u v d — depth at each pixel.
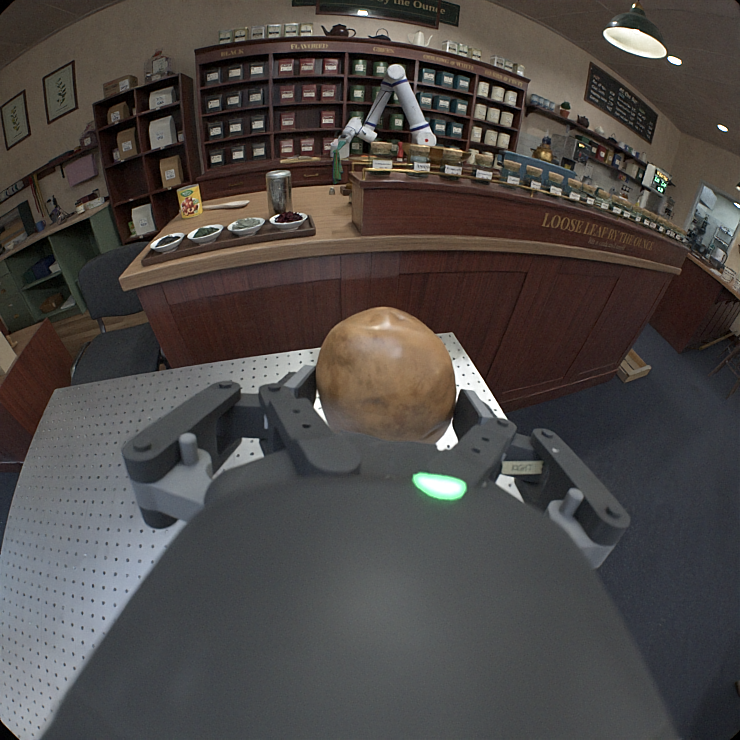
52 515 0.293
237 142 1.936
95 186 1.645
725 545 0.721
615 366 1.568
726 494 0.950
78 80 0.855
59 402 0.469
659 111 2.011
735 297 1.328
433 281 0.792
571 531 0.062
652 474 1.150
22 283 1.459
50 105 0.844
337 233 0.636
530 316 0.990
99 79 0.971
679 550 0.807
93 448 0.412
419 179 0.585
